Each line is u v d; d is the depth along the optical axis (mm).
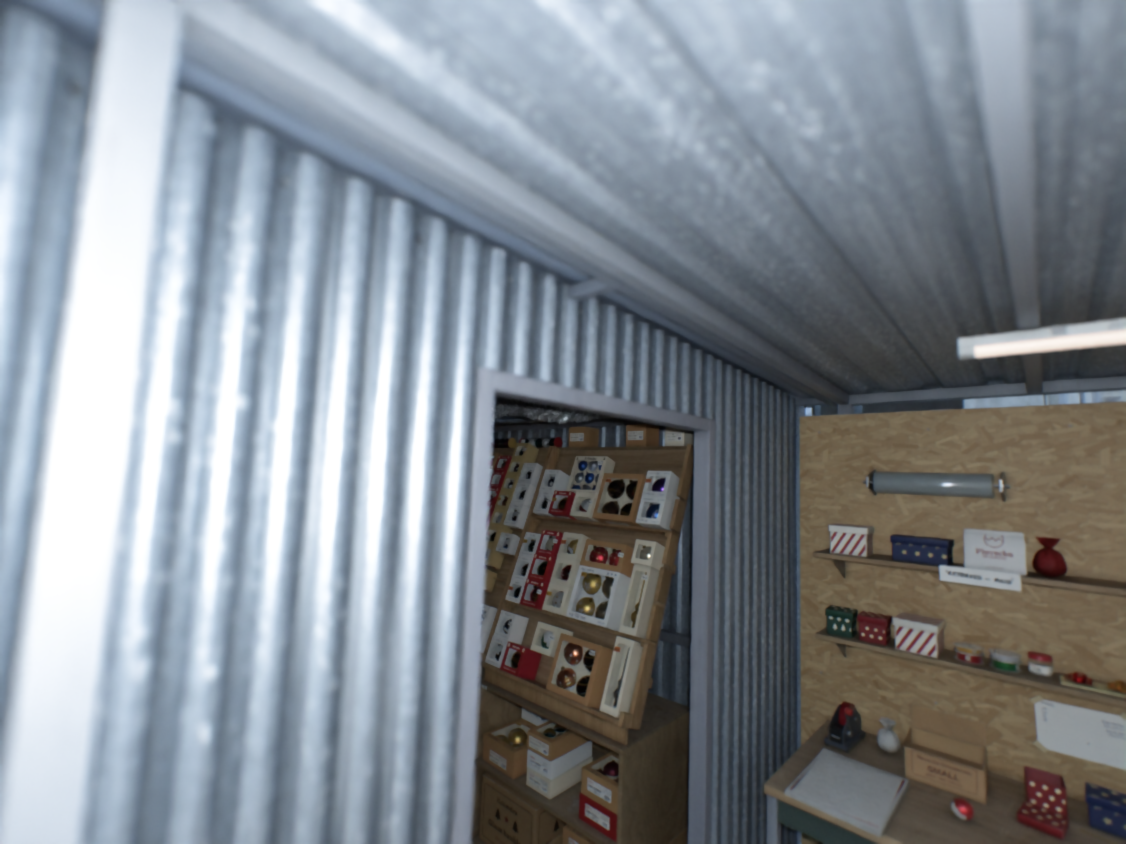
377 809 839
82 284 436
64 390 425
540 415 2010
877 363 1696
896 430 1984
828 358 1729
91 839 585
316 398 794
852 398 2161
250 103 687
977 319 1313
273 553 727
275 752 726
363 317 847
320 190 796
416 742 885
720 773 1684
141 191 467
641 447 2603
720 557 1709
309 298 777
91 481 435
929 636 1731
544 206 859
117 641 606
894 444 1983
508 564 2807
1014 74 516
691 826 1602
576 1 529
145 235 468
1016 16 456
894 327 1408
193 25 522
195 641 660
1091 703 1571
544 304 1155
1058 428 1680
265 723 710
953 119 634
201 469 678
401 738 861
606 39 568
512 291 1096
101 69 450
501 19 538
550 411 2008
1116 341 1107
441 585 937
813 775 1615
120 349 452
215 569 674
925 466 1910
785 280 1117
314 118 663
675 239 1008
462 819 942
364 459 845
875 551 1991
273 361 749
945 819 1448
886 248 954
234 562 700
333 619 784
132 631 612
